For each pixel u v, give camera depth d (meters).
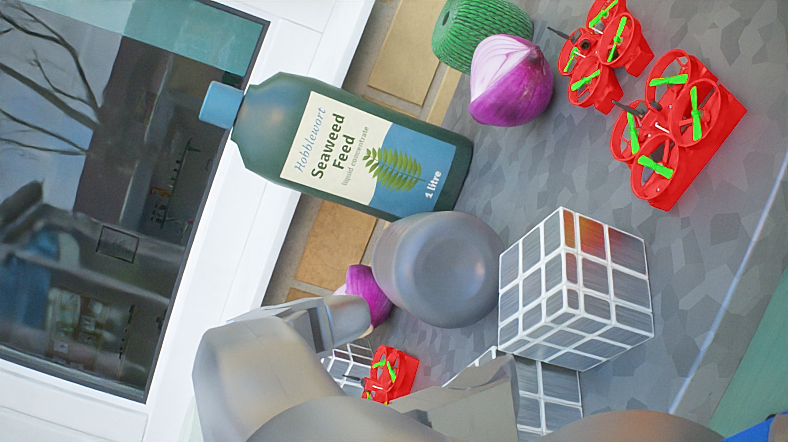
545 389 0.332
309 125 0.543
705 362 0.271
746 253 0.263
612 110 0.399
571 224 0.313
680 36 0.351
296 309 0.274
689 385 0.272
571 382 0.343
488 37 0.477
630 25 0.392
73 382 0.756
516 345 0.322
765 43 0.283
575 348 0.319
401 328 0.620
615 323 0.294
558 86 0.477
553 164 0.450
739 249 0.267
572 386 0.341
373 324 0.624
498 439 0.200
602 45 0.398
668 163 0.316
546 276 0.308
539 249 0.322
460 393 0.199
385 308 0.638
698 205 0.301
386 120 0.564
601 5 0.419
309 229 0.706
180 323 0.748
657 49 0.370
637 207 0.347
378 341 0.668
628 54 0.370
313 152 0.550
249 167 0.554
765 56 0.281
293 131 0.542
